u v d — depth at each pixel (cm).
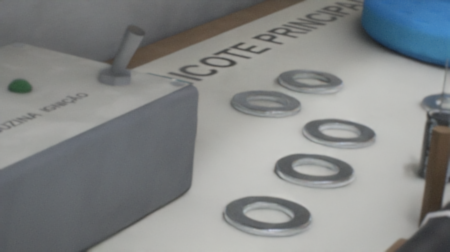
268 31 82.5
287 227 51.8
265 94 68.6
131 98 51.2
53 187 45.4
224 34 80.9
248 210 53.9
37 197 44.6
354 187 57.5
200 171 57.9
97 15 73.2
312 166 59.6
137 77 54.0
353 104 69.2
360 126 64.7
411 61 78.4
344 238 52.0
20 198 43.7
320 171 59.1
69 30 71.0
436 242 45.5
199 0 83.7
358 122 66.3
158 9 79.3
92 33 73.2
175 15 81.3
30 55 55.8
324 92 70.5
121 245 49.7
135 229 51.2
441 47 76.7
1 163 43.4
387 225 53.6
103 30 74.2
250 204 53.9
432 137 52.3
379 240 52.1
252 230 51.6
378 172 59.5
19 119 47.8
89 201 47.8
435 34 76.8
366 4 82.6
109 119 48.6
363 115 67.5
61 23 70.2
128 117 49.3
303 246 50.9
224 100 68.1
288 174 57.5
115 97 51.2
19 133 46.3
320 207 54.9
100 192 48.4
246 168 58.7
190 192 55.4
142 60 74.1
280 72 73.8
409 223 54.0
